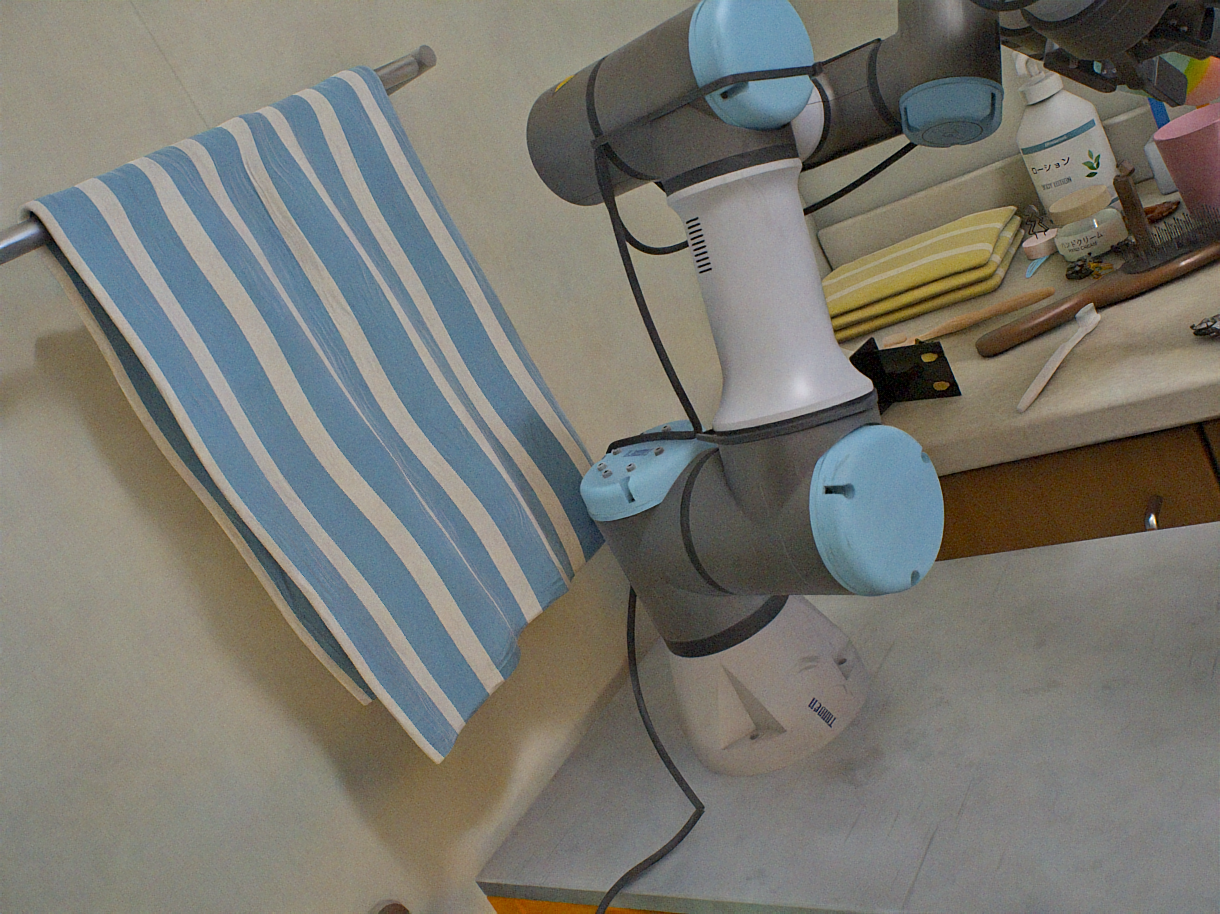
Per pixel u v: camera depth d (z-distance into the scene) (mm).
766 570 640
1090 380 883
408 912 820
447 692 788
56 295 730
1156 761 581
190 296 706
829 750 723
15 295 711
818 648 740
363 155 818
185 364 684
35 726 670
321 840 789
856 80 775
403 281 836
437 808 865
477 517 836
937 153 1354
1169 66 788
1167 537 744
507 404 884
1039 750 630
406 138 856
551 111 680
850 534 589
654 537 699
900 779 666
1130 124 1220
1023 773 621
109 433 737
